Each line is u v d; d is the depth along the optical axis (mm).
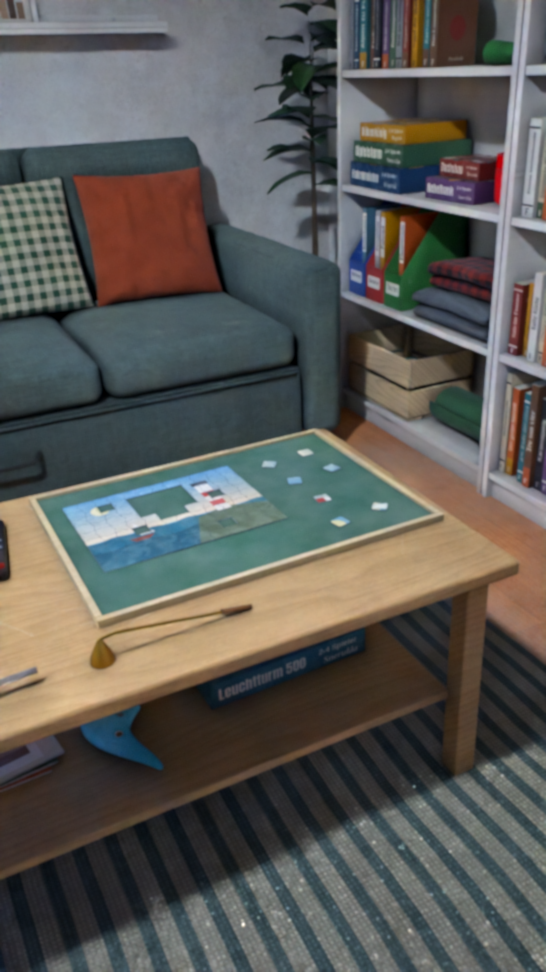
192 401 2408
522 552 2088
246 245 2736
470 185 2181
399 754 1489
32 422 2224
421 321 2462
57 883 1283
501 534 2170
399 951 1167
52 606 1186
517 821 1353
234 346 2402
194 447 2467
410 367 2577
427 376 2621
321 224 3366
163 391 2385
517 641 1774
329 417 2612
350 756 1489
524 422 2178
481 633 1320
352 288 2791
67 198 2680
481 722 1553
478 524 2221
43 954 1183
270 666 1390
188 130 2992
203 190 3099
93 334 2453
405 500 1414
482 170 2182
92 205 2646
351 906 1229
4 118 2721
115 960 1170
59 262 2585
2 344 2358
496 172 2144
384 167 2454
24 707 1000
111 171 2712
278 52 3029
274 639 1098
